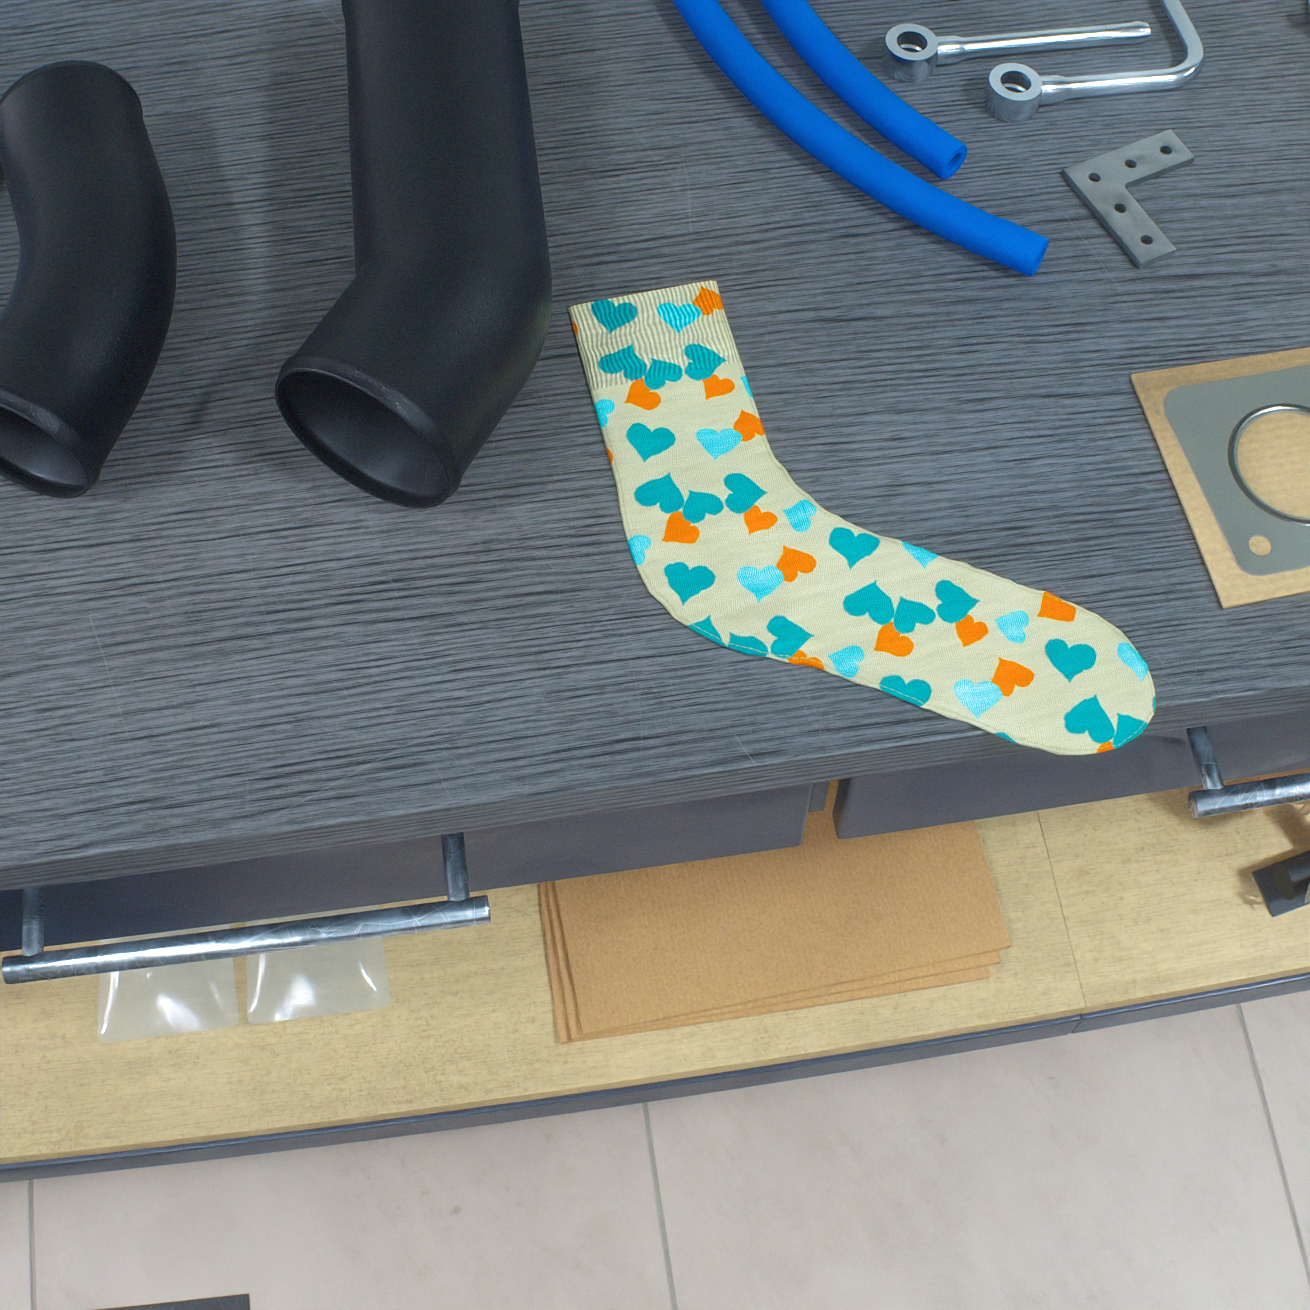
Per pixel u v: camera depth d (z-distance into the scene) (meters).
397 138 0.660
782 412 0.689
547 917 1.204
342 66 0.782
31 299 0.638
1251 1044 1.365
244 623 0.645
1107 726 0.623
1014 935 1.203
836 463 0.678
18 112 0.689
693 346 0.701
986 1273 1.283
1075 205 0.741
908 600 0.646
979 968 1.186
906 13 0.798
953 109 0.768
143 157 0.690
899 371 0.699
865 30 0.792
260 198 0.744
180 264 0.726
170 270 0.678
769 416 0.688
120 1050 1.164
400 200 0.645
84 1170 1.168
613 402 0.688
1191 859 1.229
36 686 0.632
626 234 0.732
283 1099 1.149
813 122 0.740
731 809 0.750
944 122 0.764
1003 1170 1.320
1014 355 0.703
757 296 0.717
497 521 0.665
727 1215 1.306
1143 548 0.660
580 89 0.773
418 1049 1.166
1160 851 1.232
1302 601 0.649
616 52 0.785
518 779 0.615
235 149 0.758
